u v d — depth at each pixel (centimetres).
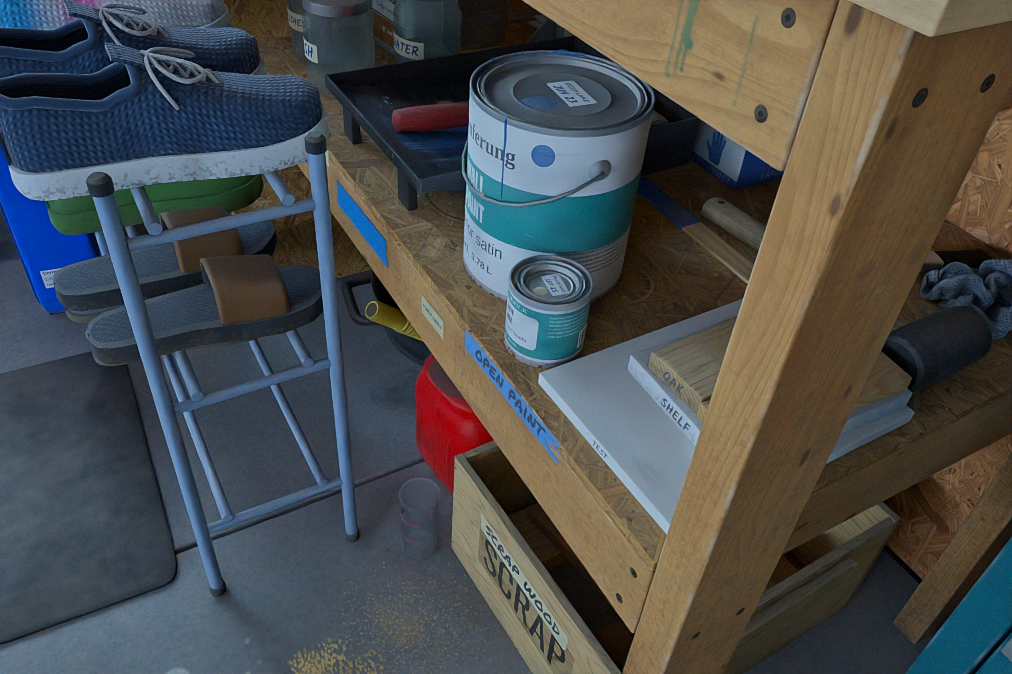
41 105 71.4
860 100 34.1
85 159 75.4
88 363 140.8
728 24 39.3
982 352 75.7
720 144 101.1
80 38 86.5
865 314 43.8
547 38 122.5
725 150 100.7
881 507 103.8
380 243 95.0
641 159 76.4
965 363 74.9
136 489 121.8
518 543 96.3
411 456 131.1
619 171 73.6
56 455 125.6
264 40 127.0
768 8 36.9
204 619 108.1
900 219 39.6
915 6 28.8
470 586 114.2
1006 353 81.0
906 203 38.9
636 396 71.3
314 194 81.1
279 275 94.7
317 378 143.0
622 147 72.0
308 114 81.9
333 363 95.8
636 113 73.0
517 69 79.6
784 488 53.2
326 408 137.8
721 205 94.1
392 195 95.7
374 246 97.3
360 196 96.9
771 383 43.7
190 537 117.3
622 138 71.3
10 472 122.6
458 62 112.3
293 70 119.6
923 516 115.4
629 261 88.7
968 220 97.2
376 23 126.9
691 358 69.8
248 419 134.9
